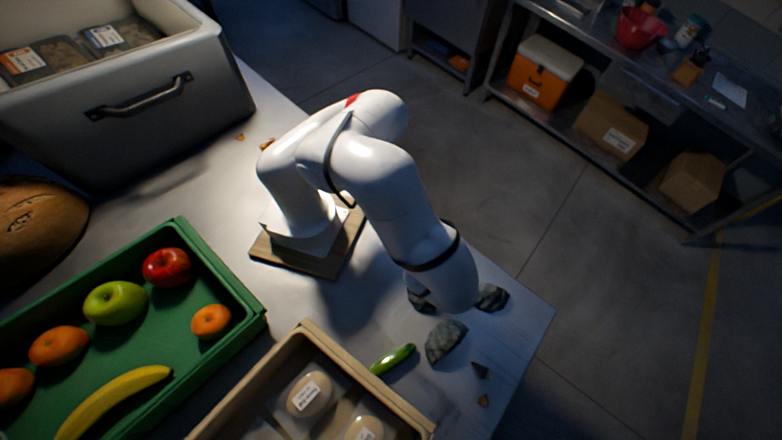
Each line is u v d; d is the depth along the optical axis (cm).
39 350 42.3
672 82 154.1
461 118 225.8
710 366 164.4
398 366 59.6
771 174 209.0
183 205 65.5
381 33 241.6
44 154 50.0
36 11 69.6
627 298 176.5
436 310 67.8
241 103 78.5
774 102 179.9
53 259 51.9
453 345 60.8
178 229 54.8
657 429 139.4
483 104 240.8
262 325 55.1
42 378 43.5
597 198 215.4
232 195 69.8
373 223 34.9
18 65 65.4
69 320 48.2
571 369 146.4
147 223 61.4
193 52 61.8
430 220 38.7
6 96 43.3
